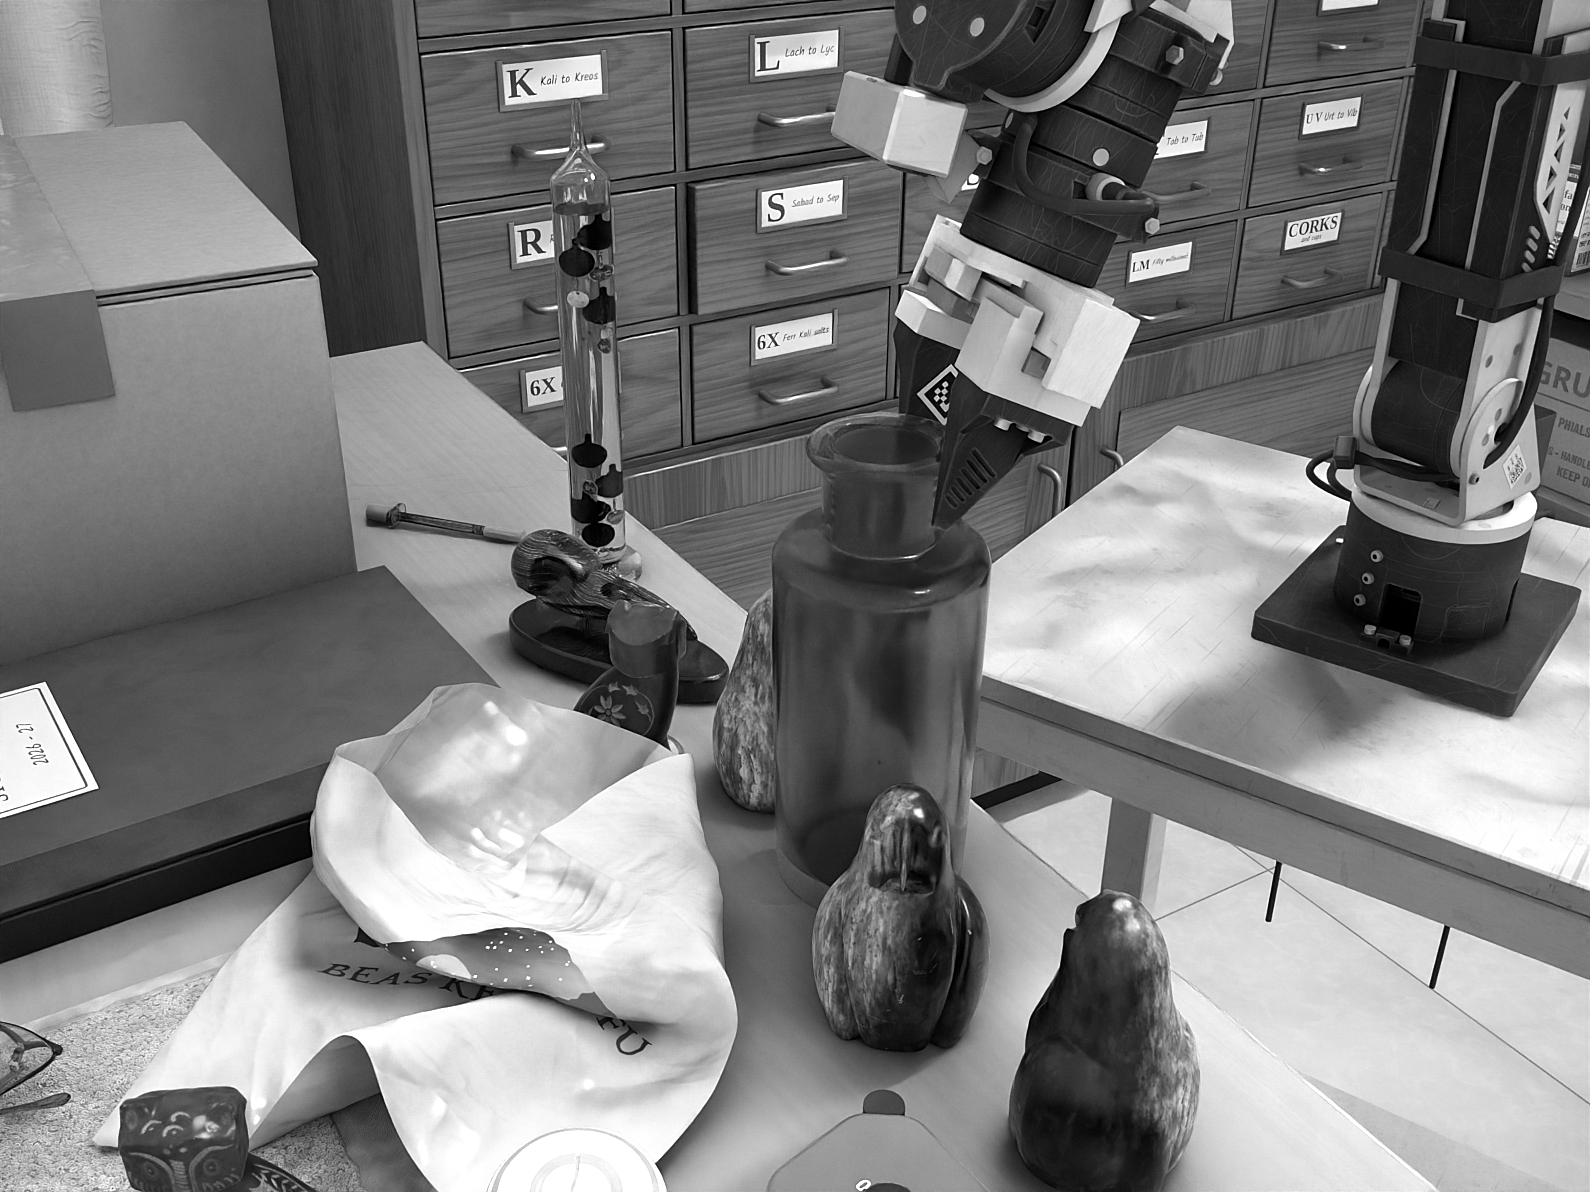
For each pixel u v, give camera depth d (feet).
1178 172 5.818
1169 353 6.083
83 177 3.305
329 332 5.446
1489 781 2.640
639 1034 2.137
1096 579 3.232
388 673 2.784
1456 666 2.857
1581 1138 5.360
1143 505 3.528
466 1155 1.902
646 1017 2.085
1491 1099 5.506
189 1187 1.601
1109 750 2.832
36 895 2.264
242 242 2.927
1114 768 2.841
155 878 2.337
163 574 2.950
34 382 2.697
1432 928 6.267
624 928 2.162
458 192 4.461
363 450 3.789
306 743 2.598
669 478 5.139
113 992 2.192
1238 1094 2.066
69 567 2.863
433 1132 1.900
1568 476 8.700
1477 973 6.048
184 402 2.836
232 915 2.352
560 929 2.205
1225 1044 2.142
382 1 4.217
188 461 2.883
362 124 4.605
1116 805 4.326
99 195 3.190
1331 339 6.535
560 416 4.918
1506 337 2.679
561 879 2.344
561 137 4.551
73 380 2.725
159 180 3.290
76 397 2.739
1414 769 2.668
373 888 2.120
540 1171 1.598
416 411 3.995
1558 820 2.550
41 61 4.500
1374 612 2.962
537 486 3.625
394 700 2.710
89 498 2.829
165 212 3.090
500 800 2.502
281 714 2.671
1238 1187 1.937
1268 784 2.662
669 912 2.174
